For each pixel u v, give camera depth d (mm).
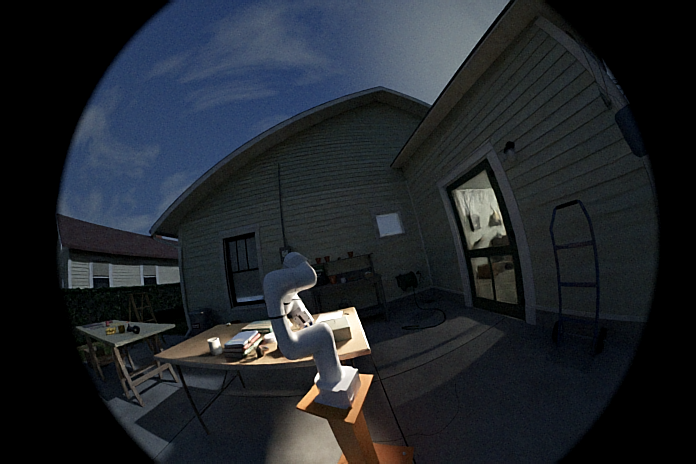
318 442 545
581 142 435
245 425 596
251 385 1084
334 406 341
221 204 2806
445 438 440
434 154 2273
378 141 3554
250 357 623
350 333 780
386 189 3328
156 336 884
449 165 2019
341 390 351
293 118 2837
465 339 1332
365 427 392
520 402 425
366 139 3516
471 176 1697
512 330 1111
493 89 962
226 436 449
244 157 2844
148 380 616
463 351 1163
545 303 912
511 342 967
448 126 1792
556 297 804
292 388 1092
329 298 2809
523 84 664
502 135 1102
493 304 1600
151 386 563
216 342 631
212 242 2643
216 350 611
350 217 3123
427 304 2704
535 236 1021
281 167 3123
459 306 2179
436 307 2443
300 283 439
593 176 424
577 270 629
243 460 314
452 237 2298
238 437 475
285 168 3124
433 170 2416
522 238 1160
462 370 936
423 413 668
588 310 490
